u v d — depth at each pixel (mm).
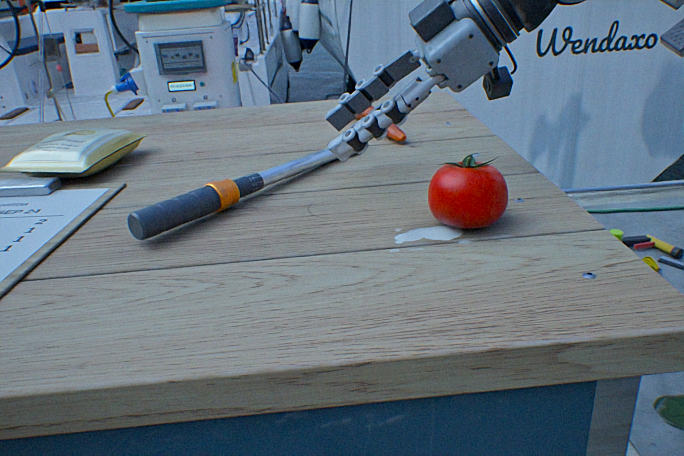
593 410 387
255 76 4273
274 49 5102
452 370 338
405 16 3985
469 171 451
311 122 839
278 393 335
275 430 363
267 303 392
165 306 397
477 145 685
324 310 380
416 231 480
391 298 388
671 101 4388
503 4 493
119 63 6508
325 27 5203
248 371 328
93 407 330
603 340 337
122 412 333
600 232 458
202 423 356
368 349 339
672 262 2041
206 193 520
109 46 5614
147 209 480
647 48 4202
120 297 412
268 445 367
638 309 359
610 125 4432
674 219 2370
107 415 333
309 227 501
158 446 361
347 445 373
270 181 582
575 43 4148
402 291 395
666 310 356
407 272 419
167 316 385
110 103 5311
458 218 454
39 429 333
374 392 340
